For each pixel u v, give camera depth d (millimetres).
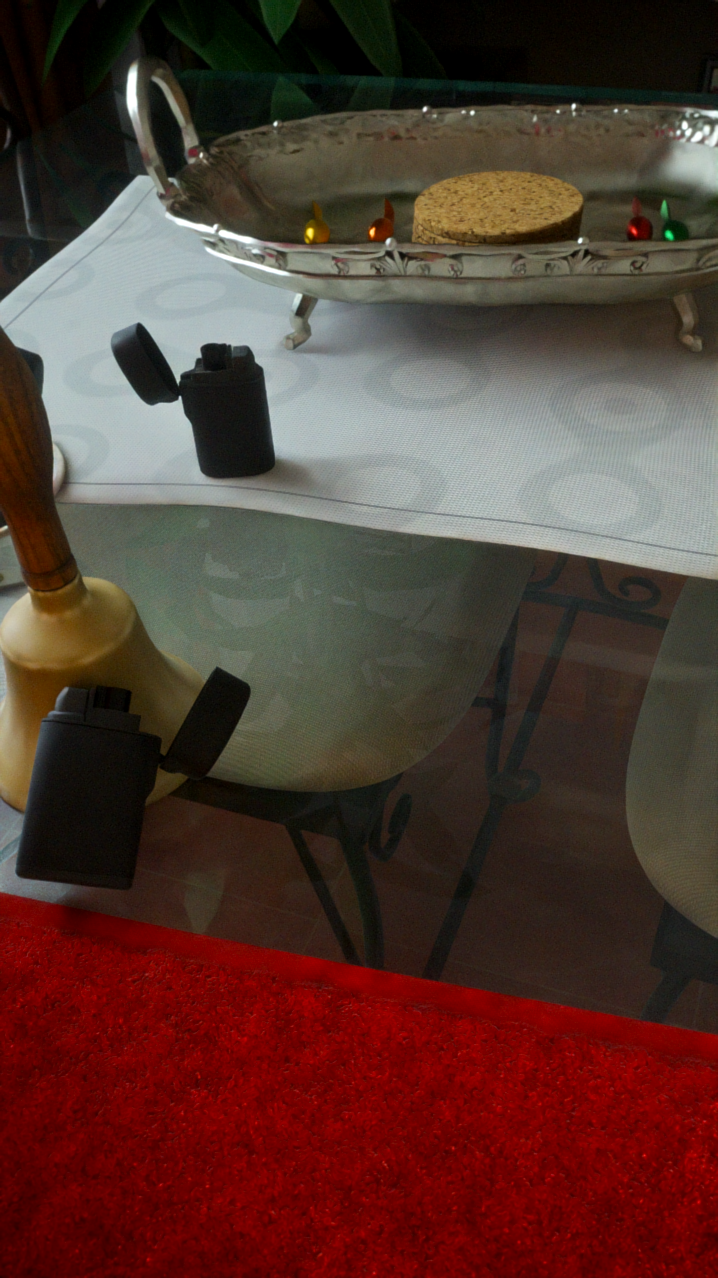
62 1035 307
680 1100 282
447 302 556
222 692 354
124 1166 278
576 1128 279
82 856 332
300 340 598
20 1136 286
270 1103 289
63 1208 271
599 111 656
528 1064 292
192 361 602
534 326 608
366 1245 261
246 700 358
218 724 351
